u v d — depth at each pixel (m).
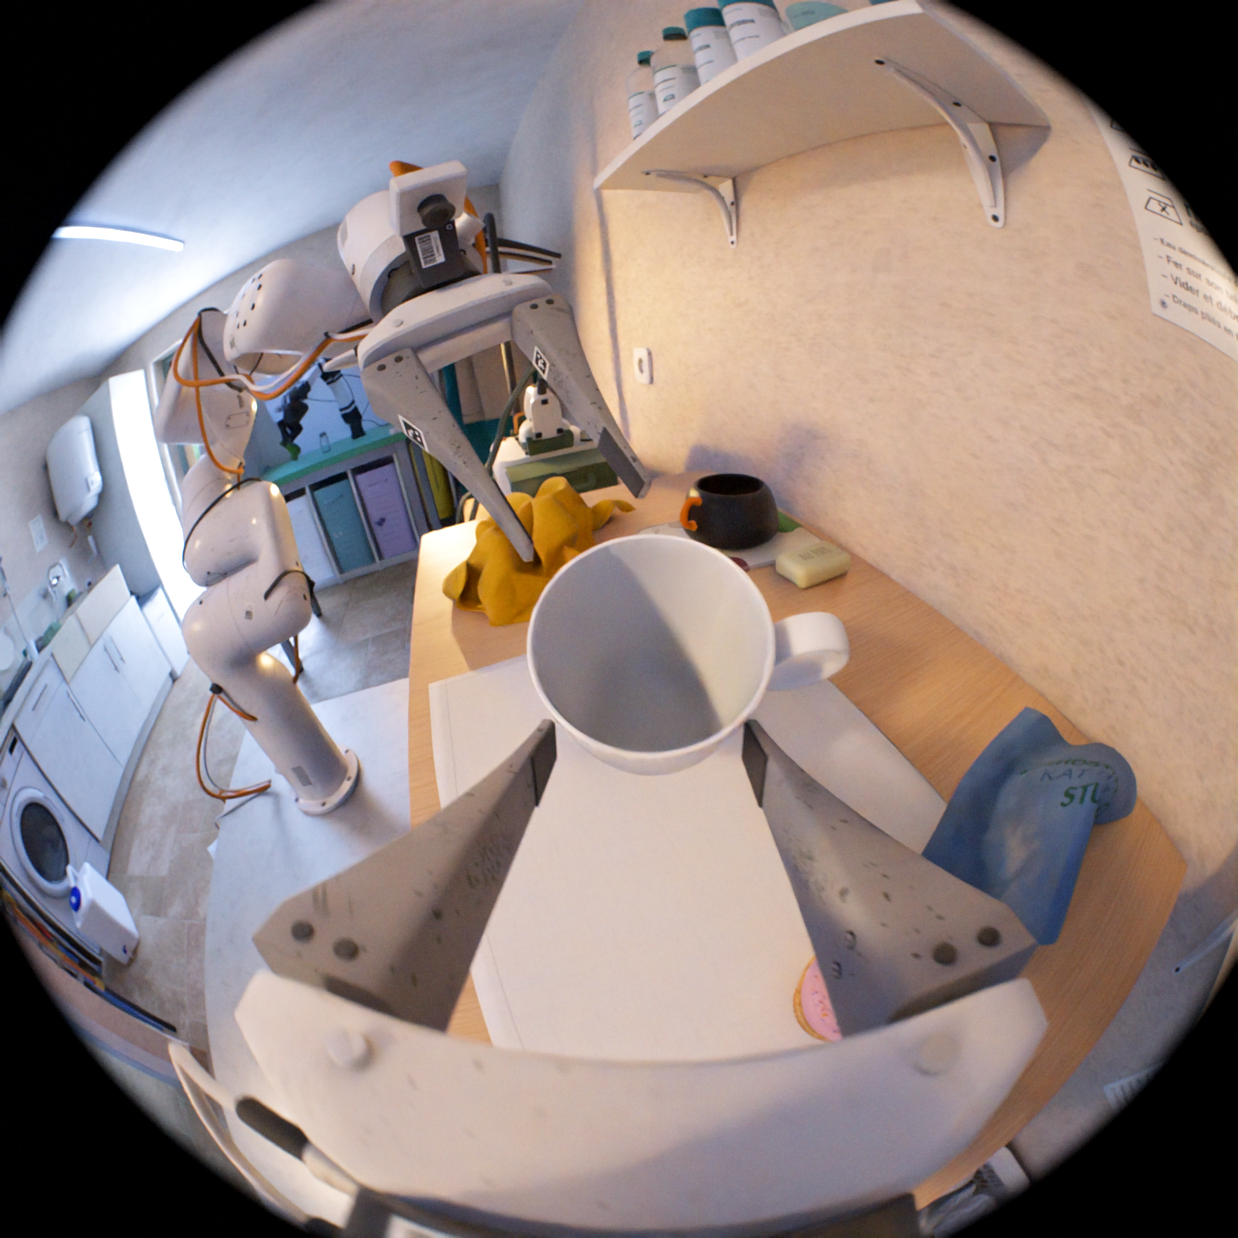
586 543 0.566
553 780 0.291
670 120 0.243
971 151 0.118
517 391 0.749
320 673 1.844
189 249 0.767
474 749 0.316
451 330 0.196
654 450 1.036
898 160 0.200
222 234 0.879
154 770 1.269
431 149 1.131
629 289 0.859
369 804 0.494
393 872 0.069
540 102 0.820
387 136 0.848
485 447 1.731
